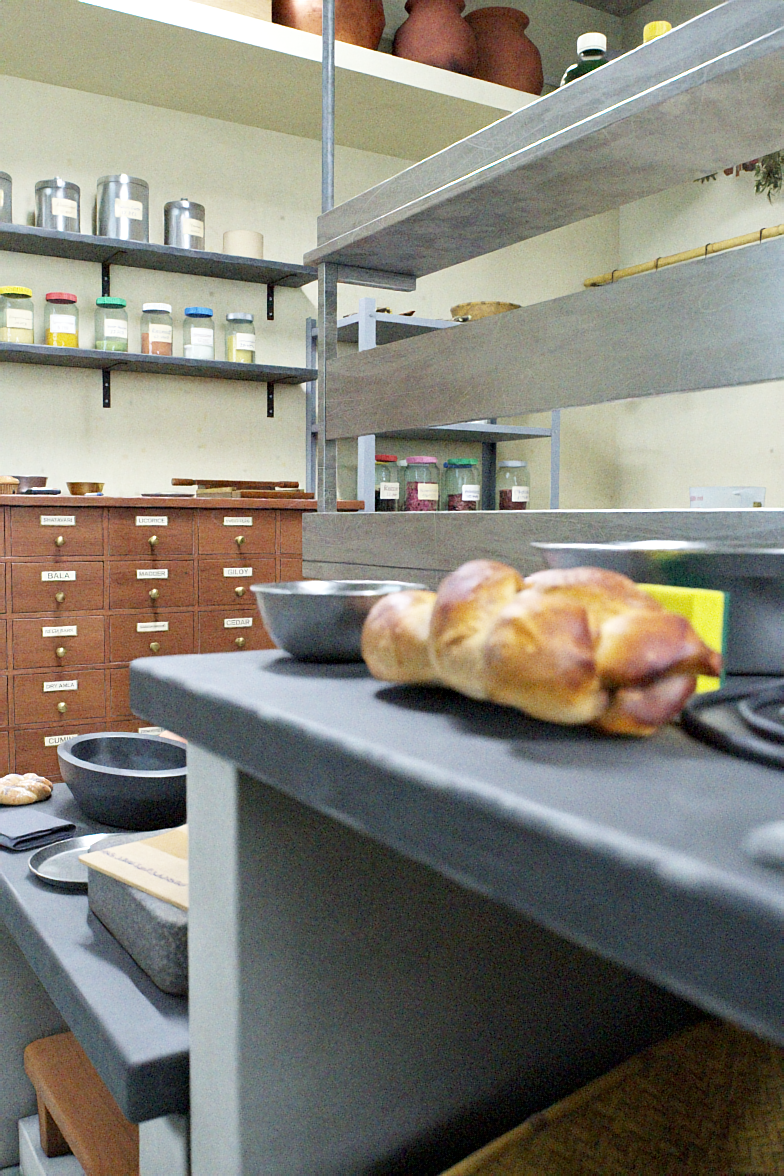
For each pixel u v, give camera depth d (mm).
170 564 2908
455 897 769
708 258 1033
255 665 694
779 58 946
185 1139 783
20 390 3077
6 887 1133
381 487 3323
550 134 1202
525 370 1283
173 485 3233
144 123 3217
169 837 1077
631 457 4224
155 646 2867
